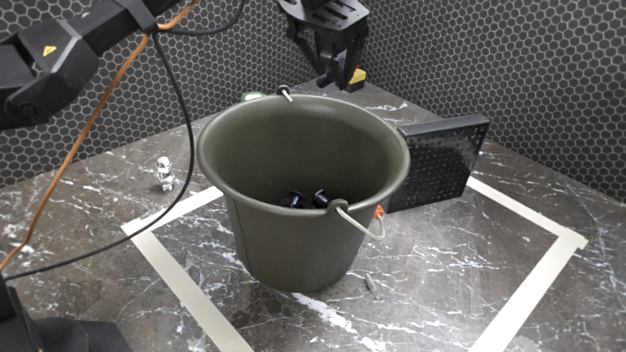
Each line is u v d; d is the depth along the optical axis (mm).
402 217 849
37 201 811
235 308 654
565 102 944
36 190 835
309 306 666
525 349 633
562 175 1010
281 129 751
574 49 890
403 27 1176
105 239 747
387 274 729
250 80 1155
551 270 763
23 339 413
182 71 989
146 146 982
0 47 339
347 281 711
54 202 812
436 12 1086
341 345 617
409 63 1209
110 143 951
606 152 924
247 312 650
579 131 947
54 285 663
